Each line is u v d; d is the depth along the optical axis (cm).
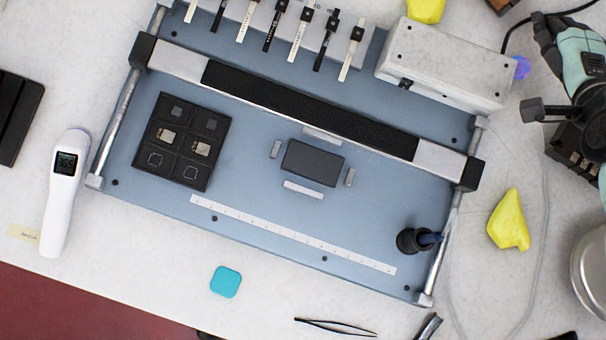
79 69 111.5
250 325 110.1
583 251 110.8
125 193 107.4
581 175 119.2
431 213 112.8
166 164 108.1
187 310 109.2
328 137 110.6
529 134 119.4
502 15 120.0
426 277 111.5
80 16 112.5
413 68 107.1
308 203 110.6
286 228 109.7
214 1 111.1
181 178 108.2
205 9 110.9
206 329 109.2
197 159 108.4
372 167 112.5
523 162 118.7
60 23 112.0
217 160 109.7
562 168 119.4
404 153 106.3
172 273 109.6
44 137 109.6
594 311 111.8
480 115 114.3
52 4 112.2
